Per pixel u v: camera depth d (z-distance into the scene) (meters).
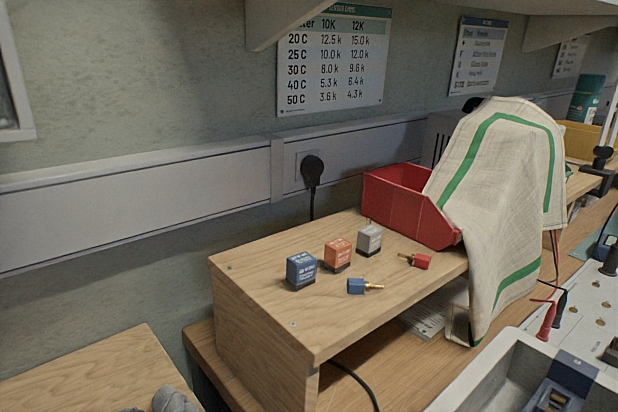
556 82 1.304
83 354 0.514
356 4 0.632
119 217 0.465
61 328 0.505
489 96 0.682
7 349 0.471
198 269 0.615
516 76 1.100
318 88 0.640
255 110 0.585
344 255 0.492
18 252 0.408
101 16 0.419
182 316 0.625
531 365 0.446
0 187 0.382
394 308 0.444
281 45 0.568
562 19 0.971
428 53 0.807
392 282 0.483
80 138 0.446
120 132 0.472
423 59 0.803
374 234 0.519
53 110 0.420
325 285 0.472
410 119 0.780
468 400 0.386
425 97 0.852
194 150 0.512
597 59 1.489
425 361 0.579
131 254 0.534
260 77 0.571
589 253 0.891
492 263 0.577
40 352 0.498
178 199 0.508
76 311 0.510
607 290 0.694
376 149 0.738
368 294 0.459
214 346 0.590
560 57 1.239
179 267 0.591
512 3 0.712
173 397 0.415
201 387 0.635
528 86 1.173
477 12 0.872
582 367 0.410
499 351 0.430
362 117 0.742
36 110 0.410
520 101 0.642
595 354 0.551
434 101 0.879
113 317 0.547
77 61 0.419
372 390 0.529
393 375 0.553
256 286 0.465
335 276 0.491
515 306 0.707
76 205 0.430
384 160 0.765
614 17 0.895
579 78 1.098
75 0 0.400
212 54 0.513
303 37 0.588
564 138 1.037
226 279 0.489
